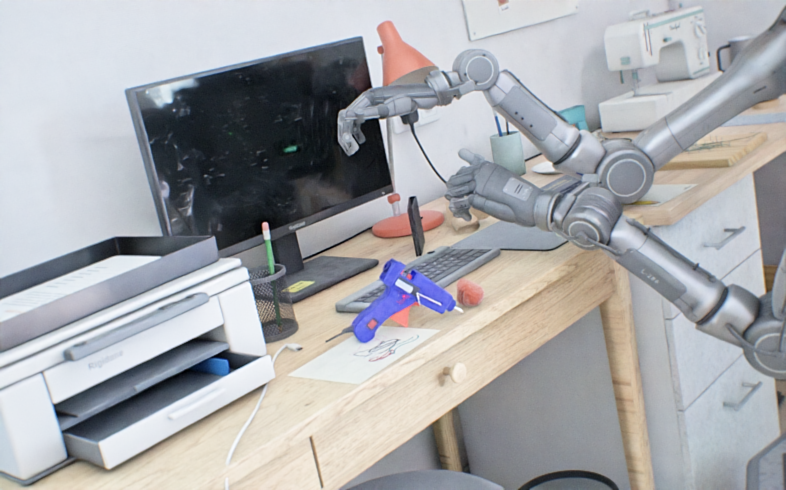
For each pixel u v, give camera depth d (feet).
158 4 5.330
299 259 5.601
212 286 4.088
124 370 4.044
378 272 5.425
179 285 3.982
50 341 3.562
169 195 4.836
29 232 4.804
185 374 4.238
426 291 4.313
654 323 5.814
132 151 5.229
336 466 3.884
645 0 9.459
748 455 6.625
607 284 5.477
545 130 5.544
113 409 3.990
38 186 4.834
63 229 4.939
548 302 5.031
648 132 5.627
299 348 4.372
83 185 5.017
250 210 5.193
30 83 4.791
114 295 3.832
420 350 4.088
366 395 3.844
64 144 4.933
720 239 6.209
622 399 5.744
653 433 6.075
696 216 5.941
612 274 5.502
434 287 4.319
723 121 5.526
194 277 4.045
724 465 6.332
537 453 6.789
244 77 5.132
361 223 6.563
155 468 3.451
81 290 3.719
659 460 6.110
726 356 6.318
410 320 4.490
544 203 4.802
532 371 6.579
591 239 4.681
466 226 5.954
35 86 4.810
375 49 6.628
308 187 5.472
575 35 8.524
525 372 6.624
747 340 4.582
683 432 5.929
